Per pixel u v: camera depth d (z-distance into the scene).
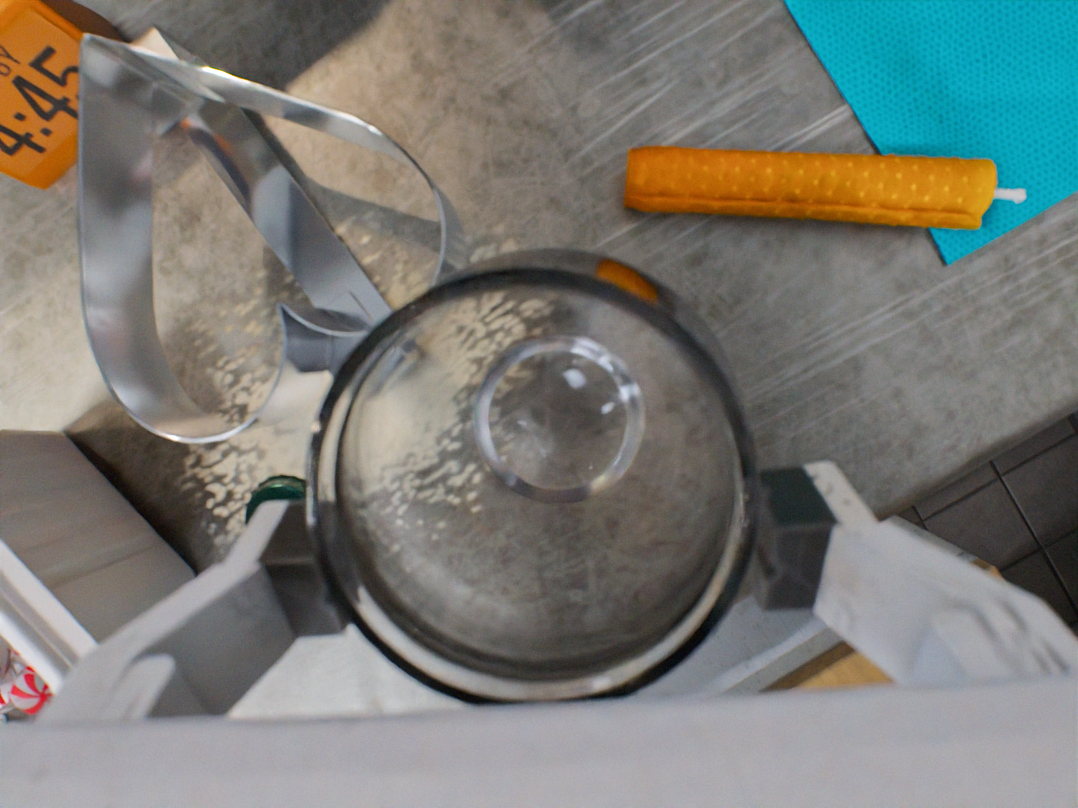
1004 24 0.169
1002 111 0.172
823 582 0.088
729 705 0.054
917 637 0.076
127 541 0.193
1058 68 0.169
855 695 0.053
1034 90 0.170
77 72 0.177
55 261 0.206
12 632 0.132
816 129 0.179
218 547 0.211
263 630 0.091
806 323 0.184
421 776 0.050
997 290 0.178
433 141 0.190
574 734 0.053
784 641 0.862
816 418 0.187
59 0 0.170
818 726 0.051
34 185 0.199
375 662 0.209
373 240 0.195
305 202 0.193
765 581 0.090
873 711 0.051
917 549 0.077
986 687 0.053
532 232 0.190
